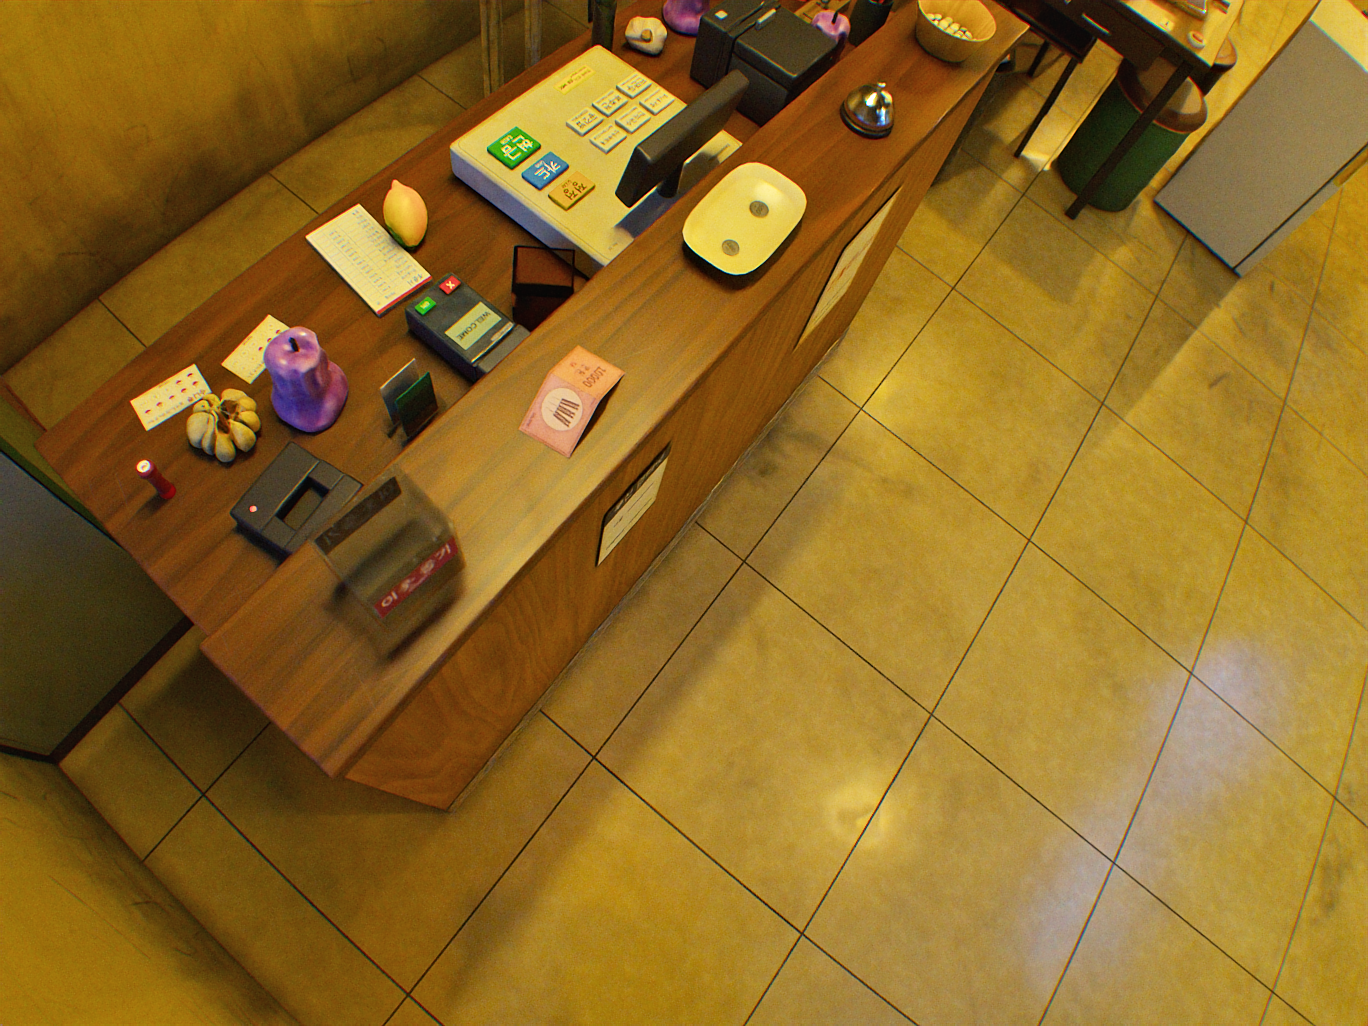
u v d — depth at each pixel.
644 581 1.884
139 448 0.877
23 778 1.297
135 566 1.354
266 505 0.846
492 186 1.059
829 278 1.345
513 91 1.198
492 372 0.854
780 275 0.981
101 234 1.807
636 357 0.896
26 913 0.953
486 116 1.168
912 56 1.212
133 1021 0.963
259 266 0.999
